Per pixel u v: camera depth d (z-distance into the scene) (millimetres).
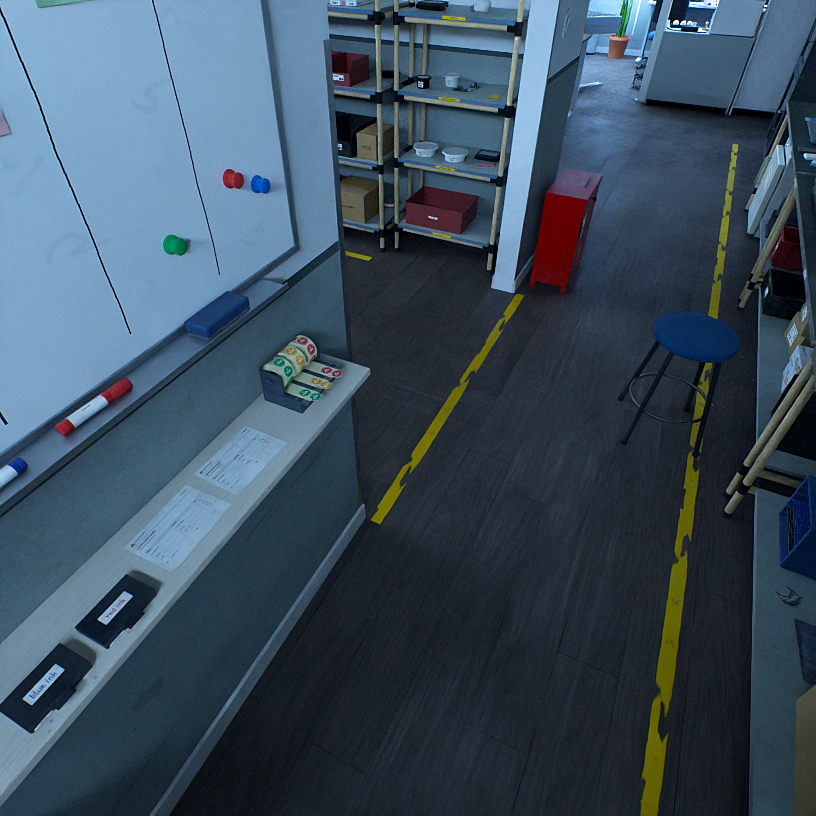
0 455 685
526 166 2776
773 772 1290
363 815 1376
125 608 809
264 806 1387
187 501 974
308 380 1174
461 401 2533
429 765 1458
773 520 1825
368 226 3532
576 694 1594
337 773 1442
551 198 2947
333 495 1731
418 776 1439
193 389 993
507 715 1551
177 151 789
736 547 1970
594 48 8552
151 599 832
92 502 861
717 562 1923
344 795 1407
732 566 1912
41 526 790
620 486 2171
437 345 2854
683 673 1642
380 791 1414
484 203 3569
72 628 803
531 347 2851
